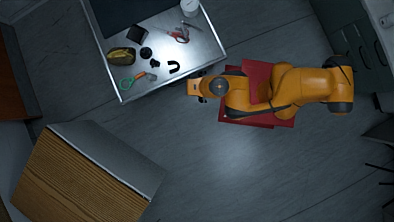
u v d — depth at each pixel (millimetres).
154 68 1531
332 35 2060
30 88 2417
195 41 1512
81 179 1659
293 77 960
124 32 1534
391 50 1405
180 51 1519
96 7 1534
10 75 2156
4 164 1899
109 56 1495
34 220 1694
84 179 1658
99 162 1684
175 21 1514
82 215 1668
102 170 1658
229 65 2341
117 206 1650
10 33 2360
